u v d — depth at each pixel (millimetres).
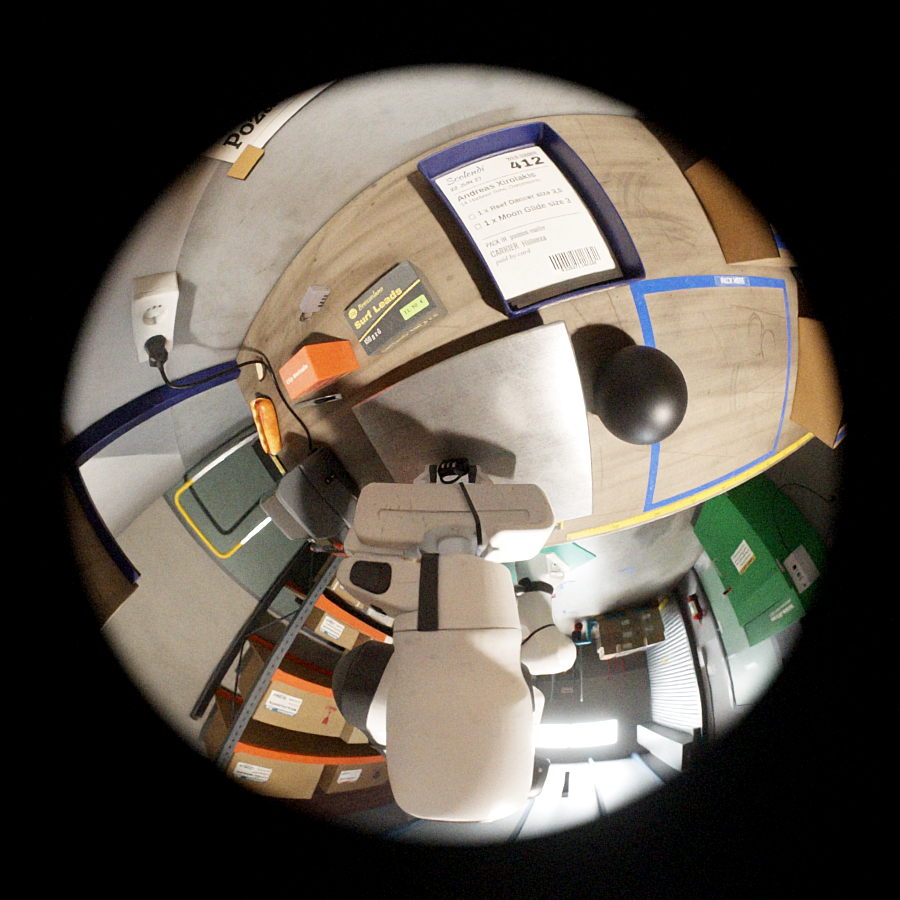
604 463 274
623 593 1969
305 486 317
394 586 111
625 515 312
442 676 66
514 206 126
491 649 78
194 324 143
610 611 2337
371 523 170
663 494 267
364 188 127
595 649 3095
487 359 206
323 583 853
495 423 242
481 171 101
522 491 210
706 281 85
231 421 650
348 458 396
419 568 118
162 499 438
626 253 111
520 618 475
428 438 274
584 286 163
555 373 195
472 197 127
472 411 241
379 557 156
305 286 225
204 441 550
